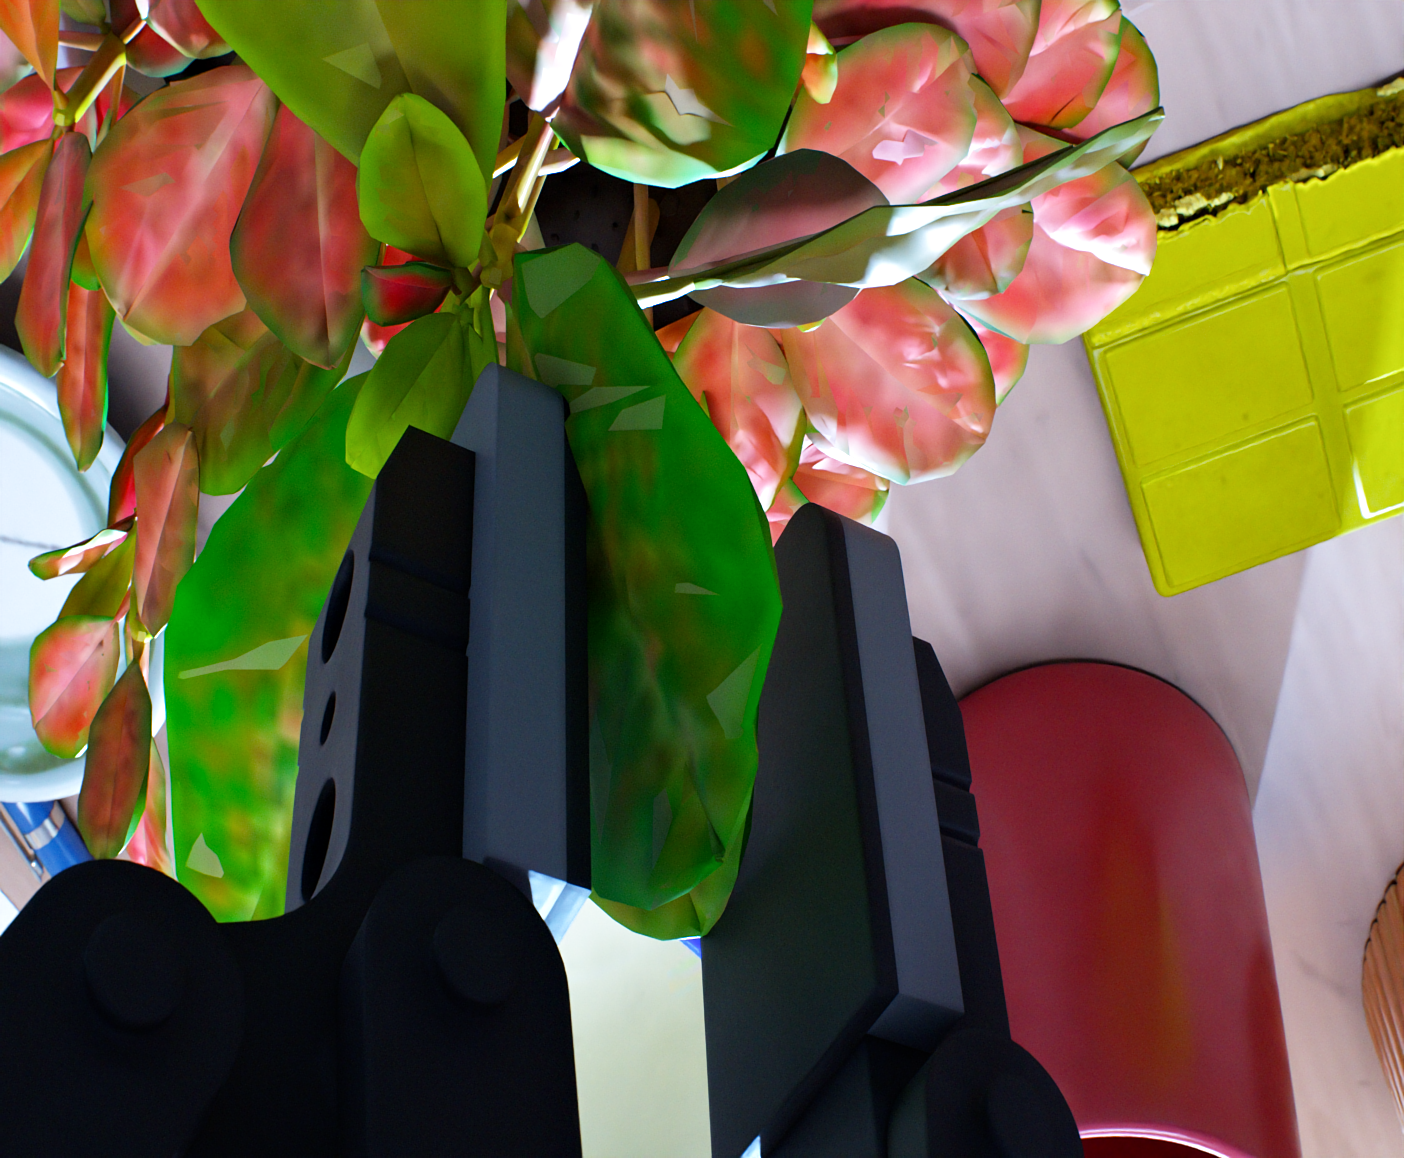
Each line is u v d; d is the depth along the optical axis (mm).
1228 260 315
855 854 122
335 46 135
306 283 160
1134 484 340
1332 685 379
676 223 234
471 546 125
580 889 108
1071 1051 317
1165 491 339
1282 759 390
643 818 121
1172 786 360
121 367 365
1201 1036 320
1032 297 199
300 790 123
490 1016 99
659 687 120
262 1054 97
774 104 124
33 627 389
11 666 393
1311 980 423
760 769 139
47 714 204
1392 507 336
